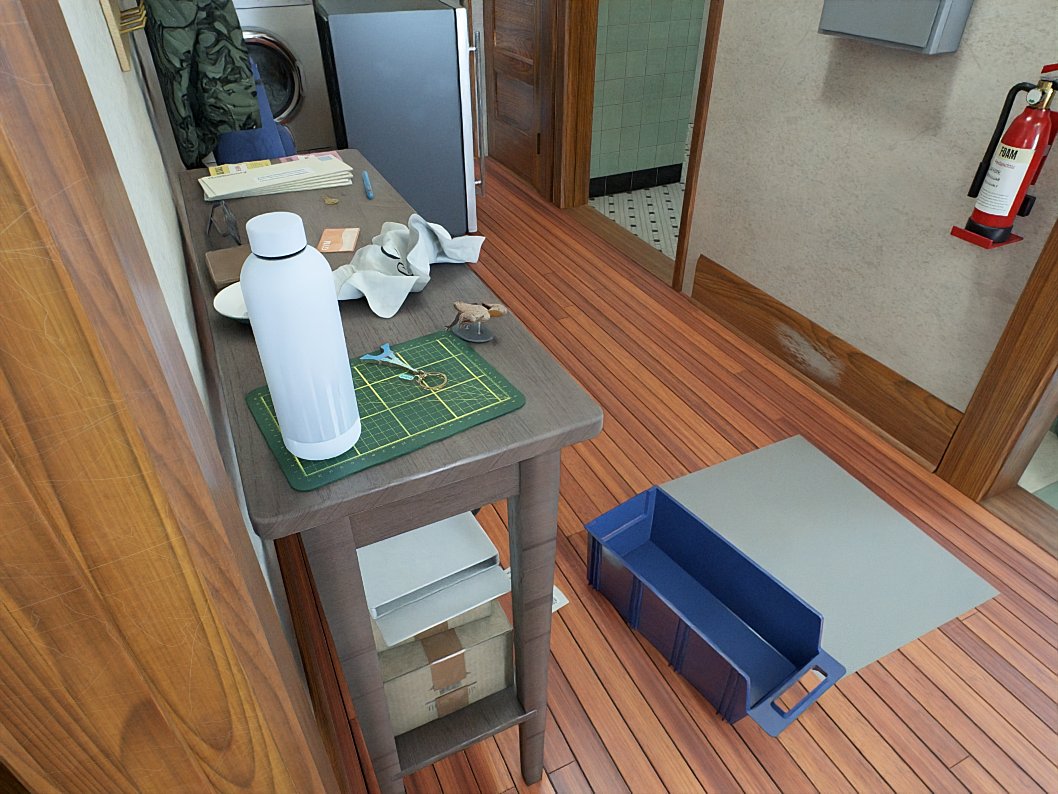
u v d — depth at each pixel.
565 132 3.078
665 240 2.983
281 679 0.469
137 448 0.323
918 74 1.557
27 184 0.249
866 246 1.802
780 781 1.156
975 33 1.426
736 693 1.175
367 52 2.481
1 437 0.287
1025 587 1.478
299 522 0.571
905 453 1.826
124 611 0.370
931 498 1.698
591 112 3.081
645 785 1.152
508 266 2.779
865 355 1.890
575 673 1.319
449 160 2.799
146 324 0.305
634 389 2.080
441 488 0.679
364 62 2.496
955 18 1.414
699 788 1.147
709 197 2.314
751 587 1.352
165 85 1.224
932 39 1.422
